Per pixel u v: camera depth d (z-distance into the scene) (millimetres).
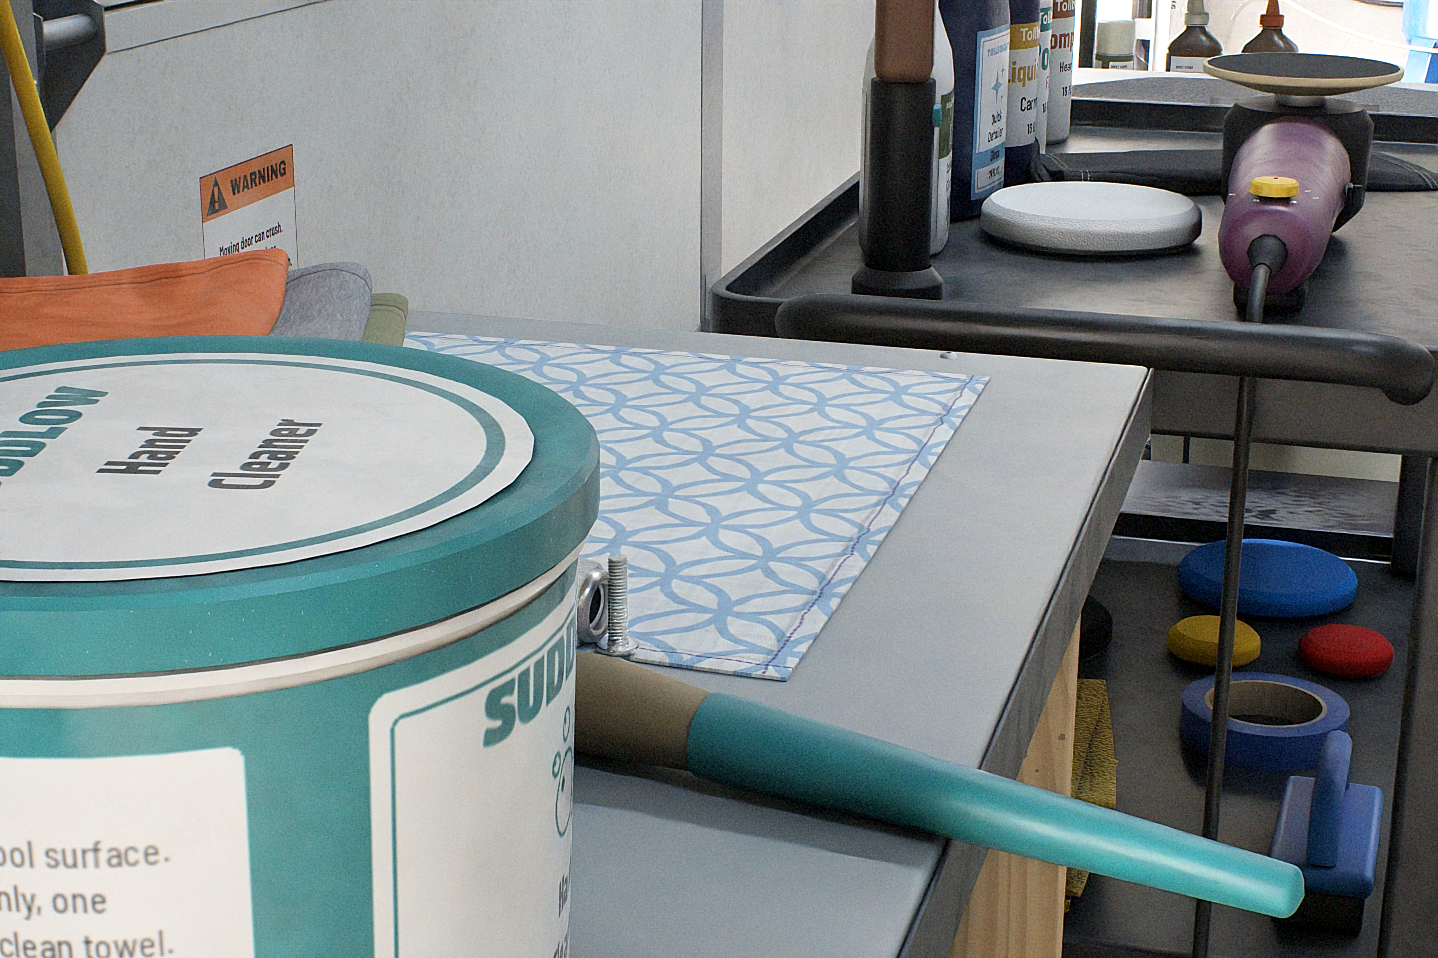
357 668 346
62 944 345
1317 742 1567
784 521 775
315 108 1593
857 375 950
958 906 574
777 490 807
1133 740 1614
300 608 334
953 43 1518
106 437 402
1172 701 1679
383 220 1719
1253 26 7278
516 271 1995
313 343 459
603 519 776
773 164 2804
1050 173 1679
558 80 2053
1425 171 1701
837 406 907
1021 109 1651
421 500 370
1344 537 1969
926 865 545
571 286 2136
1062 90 1832
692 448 853
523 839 385
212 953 349
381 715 351
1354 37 7205
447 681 358
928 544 758
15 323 903
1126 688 1701
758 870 542
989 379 949
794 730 568
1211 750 1223
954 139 1536
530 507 364
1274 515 2704
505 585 359
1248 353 1107
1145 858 530
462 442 400
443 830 366
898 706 633
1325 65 1498
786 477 821
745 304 1247
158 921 345
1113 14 6932
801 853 550
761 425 882
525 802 384
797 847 553
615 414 894
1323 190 1319
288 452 394
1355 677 1718
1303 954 1333
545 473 380
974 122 1535
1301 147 1380
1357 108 1493
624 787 584
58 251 1295
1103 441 869
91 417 413
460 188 1857
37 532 355
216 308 897
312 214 1603
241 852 345
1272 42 3809
